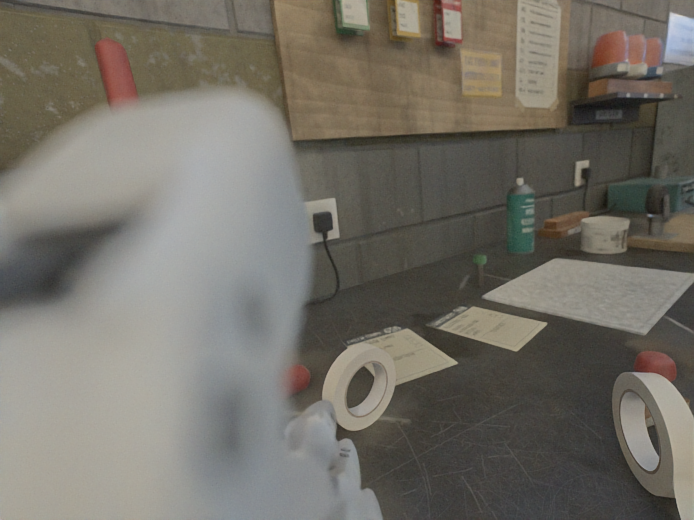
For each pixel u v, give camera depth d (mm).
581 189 1363
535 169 1173
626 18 1342
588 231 896
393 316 650
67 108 518
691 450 242
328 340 584
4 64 480
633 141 1534
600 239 878
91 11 517
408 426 375
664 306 571
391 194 863
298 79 675
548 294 663
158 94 575
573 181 1316
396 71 793
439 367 473
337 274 772
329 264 799
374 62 759
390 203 865
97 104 535
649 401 267
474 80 929
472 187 1018
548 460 317
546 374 437
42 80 500
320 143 743
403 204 887
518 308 628
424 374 462
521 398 400
